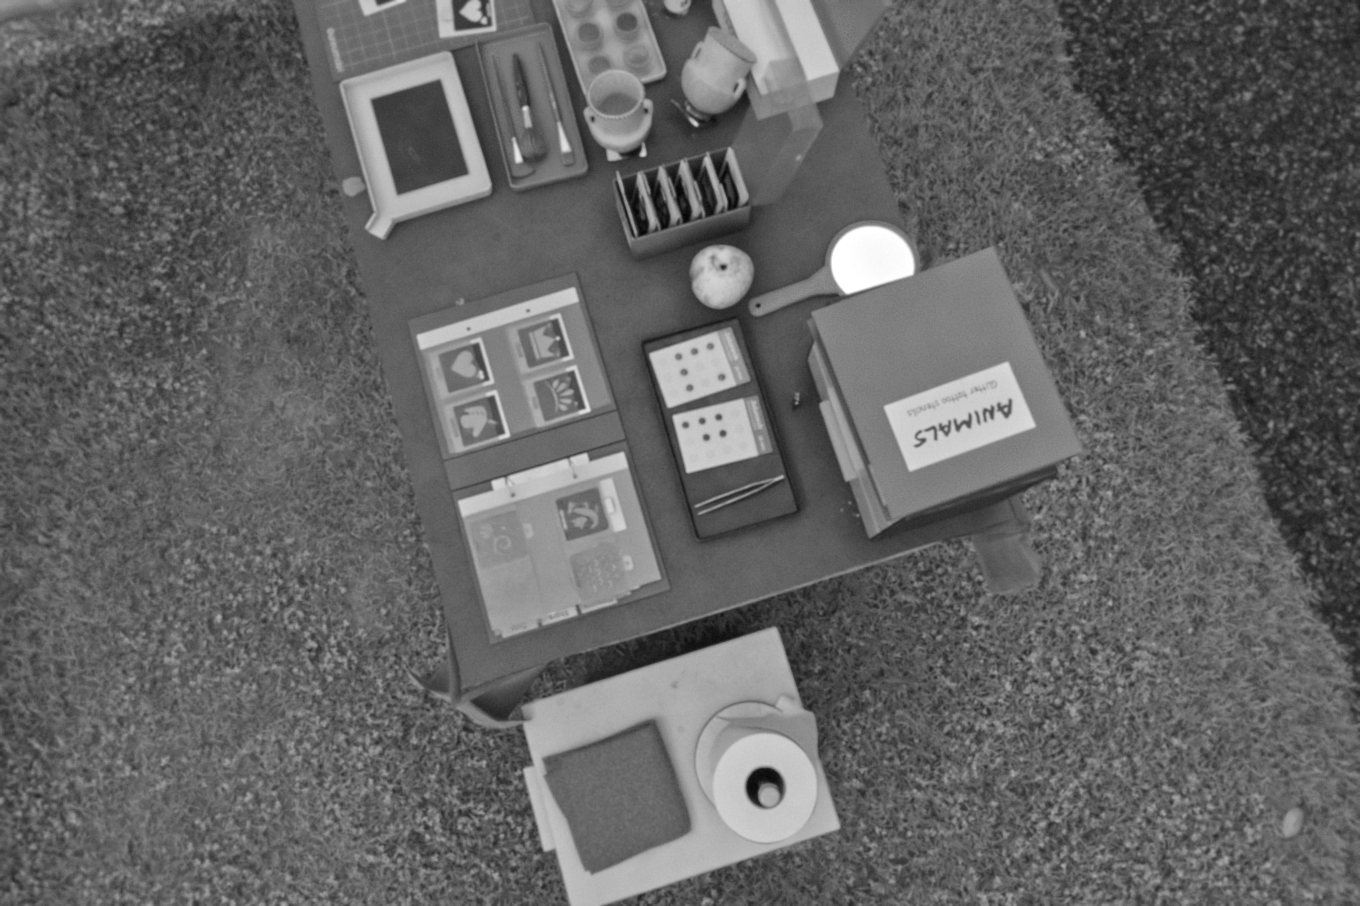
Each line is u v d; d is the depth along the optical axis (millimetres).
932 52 2036
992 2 2084
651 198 1182
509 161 1195
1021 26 2054
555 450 1118
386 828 1738
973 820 1738
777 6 1201
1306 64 2045
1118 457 1876
